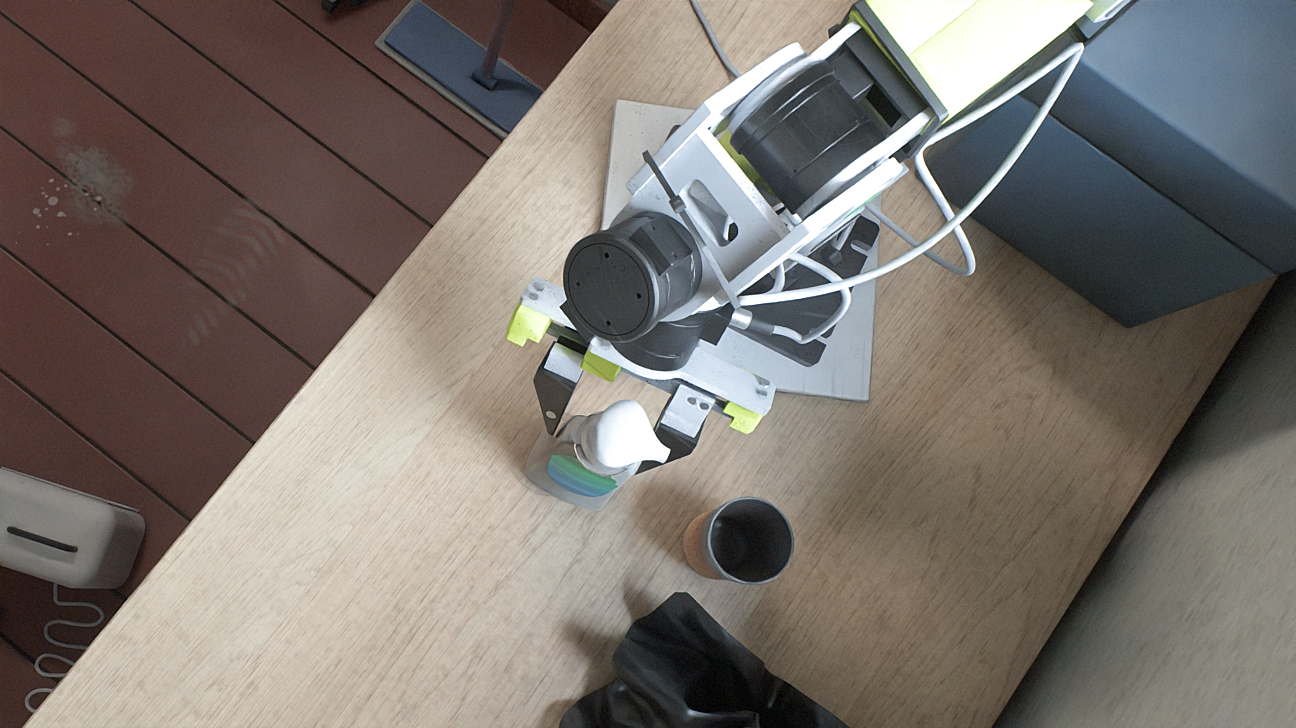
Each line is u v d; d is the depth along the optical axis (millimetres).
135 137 1709
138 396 1634
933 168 759
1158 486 766
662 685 641
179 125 1716
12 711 1545
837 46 459
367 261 1690
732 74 792
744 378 593
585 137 777
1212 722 567
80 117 1711
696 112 457
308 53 1748
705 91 788
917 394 754
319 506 721
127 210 1687
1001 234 771
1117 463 752
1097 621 720
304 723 696
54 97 1715
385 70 1749
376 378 738
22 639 1564
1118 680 659
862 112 459
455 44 1736
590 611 717
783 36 799
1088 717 661
